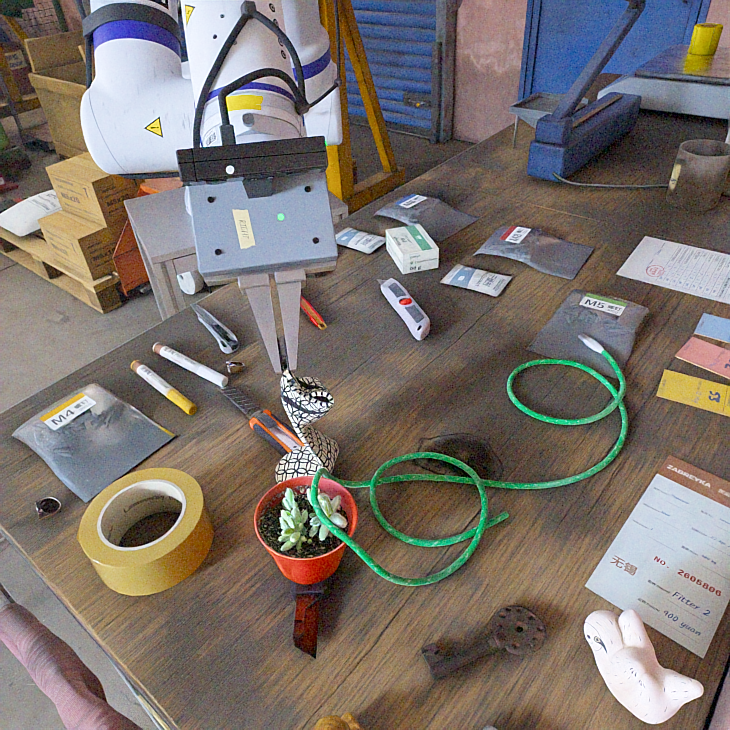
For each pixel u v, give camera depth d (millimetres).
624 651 432
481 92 3668
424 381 757
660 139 1377
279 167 497
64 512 626
